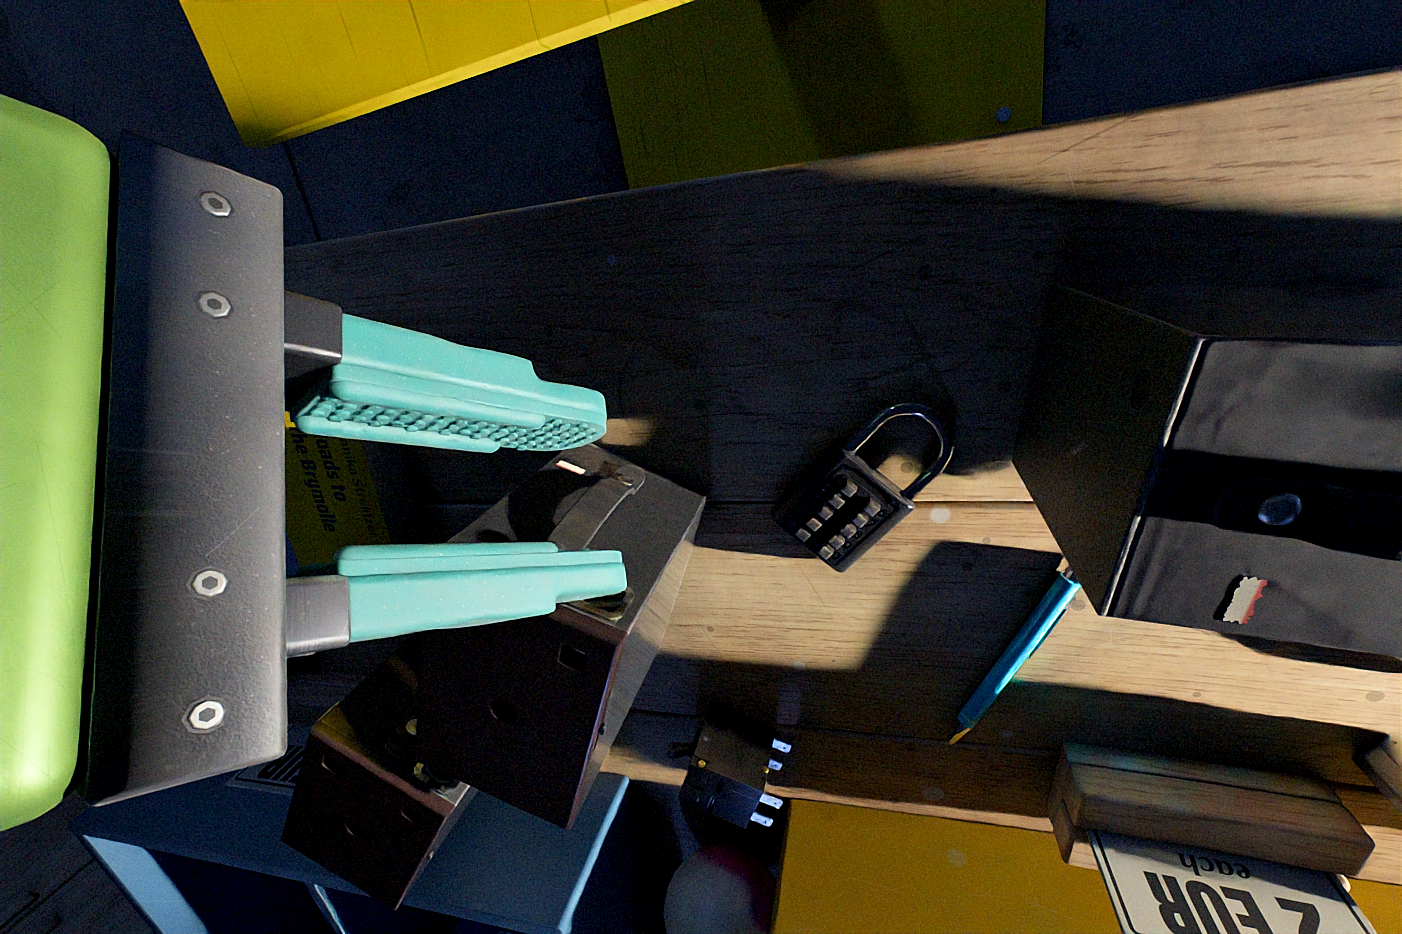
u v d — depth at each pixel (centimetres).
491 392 13.7
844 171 24.0
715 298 27.5
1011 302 24.5
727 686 37.4
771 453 30.0
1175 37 74.3
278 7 28.3
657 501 29.1
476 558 12.4
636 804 44.9
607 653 20.7
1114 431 16.8
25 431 7.2
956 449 27.6
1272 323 14.6
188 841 42.9
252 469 8.9
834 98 84.6
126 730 7.3
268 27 28.8
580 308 29.3
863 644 33.5
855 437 27.7
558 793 24.9
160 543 7.9
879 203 24.2
